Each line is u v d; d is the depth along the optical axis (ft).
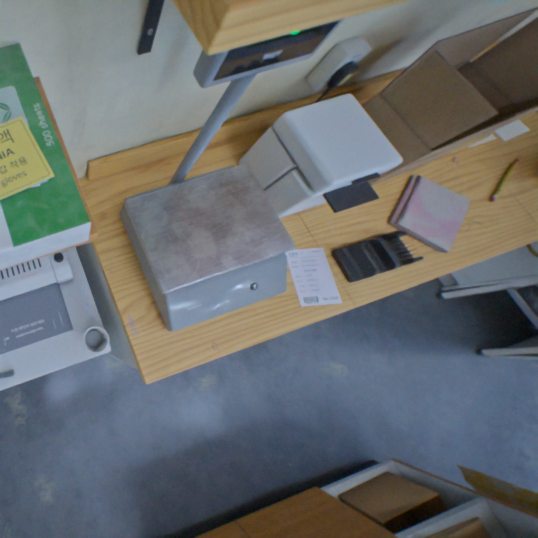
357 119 1.645
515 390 4.319
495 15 1.933
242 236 1.636
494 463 4.048
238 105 1.949
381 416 4.237
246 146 2.223
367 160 1.565
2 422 4.269
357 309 4.697
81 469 4.082
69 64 1.238
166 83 1.533
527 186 2.094
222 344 1.794
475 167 2.146
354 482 3.730
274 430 4.199
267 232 1.642
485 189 2.091
